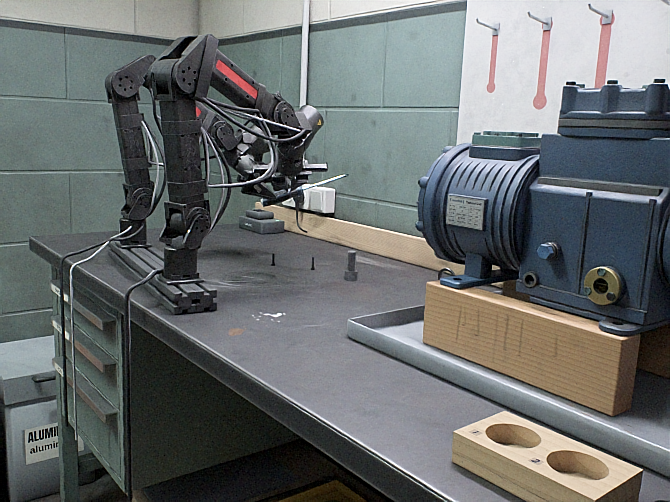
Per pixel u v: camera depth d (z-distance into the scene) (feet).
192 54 3.702
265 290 4.413
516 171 3.079
